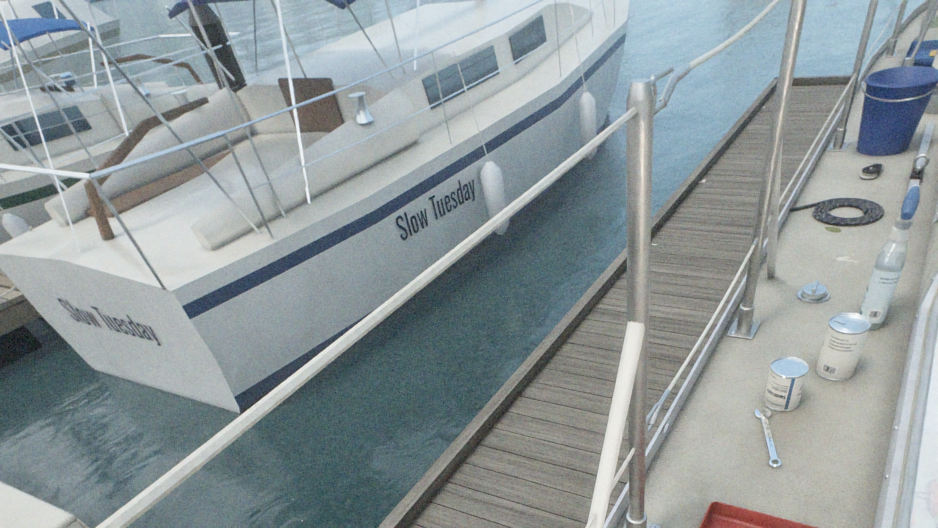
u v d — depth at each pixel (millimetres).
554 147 5930
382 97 4677
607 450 685
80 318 4254
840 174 1891
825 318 1330
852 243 1562
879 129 1902
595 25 6850
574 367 3253
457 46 5168
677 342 3314
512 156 5371
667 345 3308
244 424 237
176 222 4072
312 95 4923
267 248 3762
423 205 4644
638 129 501
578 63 5936
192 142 3269
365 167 4457
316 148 4123
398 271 4724
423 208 4655
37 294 4320
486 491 2649
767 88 6386
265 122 5381
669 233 4321
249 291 3788
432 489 2642
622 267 3951
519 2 6012
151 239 3913
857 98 2404
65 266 3817
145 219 4141
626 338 650
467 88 5206
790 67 962
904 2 2635
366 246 4326
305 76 4885
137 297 3678
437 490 2681
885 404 1106
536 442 2846
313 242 3985
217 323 3714
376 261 4453
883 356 1209
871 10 1779
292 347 4243
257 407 242
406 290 302
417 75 4789
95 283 3797
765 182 1093
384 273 4583
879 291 1214
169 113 4066
